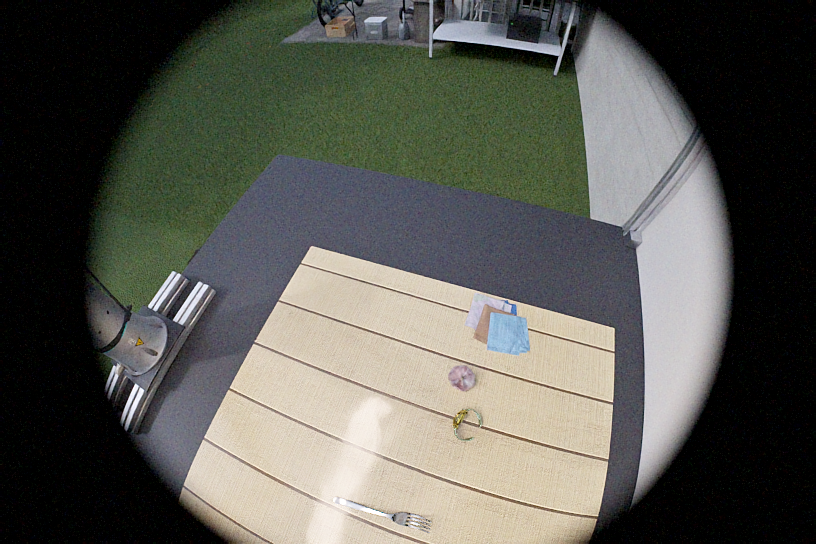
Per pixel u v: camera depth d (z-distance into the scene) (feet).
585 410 1.897
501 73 9.526
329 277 2.548
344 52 11.057
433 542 1.541
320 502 1.675
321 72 10.098
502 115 8.067
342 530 1.588
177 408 1.982
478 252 2.632
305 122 8.255
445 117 7.988
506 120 7.925
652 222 2.393
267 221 2.933
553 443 1.804
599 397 1.935
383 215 2.911
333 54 10.927
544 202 6.219
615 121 5.393
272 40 12.748
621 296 2.342
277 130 8.124
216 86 10.192
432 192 3.055
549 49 9.111
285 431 1.907
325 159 7.260
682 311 1.755
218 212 6.464
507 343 2.156
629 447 1.740
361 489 1.715
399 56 10.543
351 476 1.757
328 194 3.099
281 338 2.267
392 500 1.678
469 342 2.198
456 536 1.554
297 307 2.406
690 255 1.790
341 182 3.191
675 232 2.023
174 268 5.678
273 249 2.739
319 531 1.582
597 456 1.734
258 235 2.840
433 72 9.663
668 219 2.150
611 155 5.349
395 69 9.900
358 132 7.826
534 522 1.562
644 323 2.182
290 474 1.763
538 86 9.033
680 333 1.719
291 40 12.430
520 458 1.771
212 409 1.985
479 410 1.945
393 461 1.799
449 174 6.779
